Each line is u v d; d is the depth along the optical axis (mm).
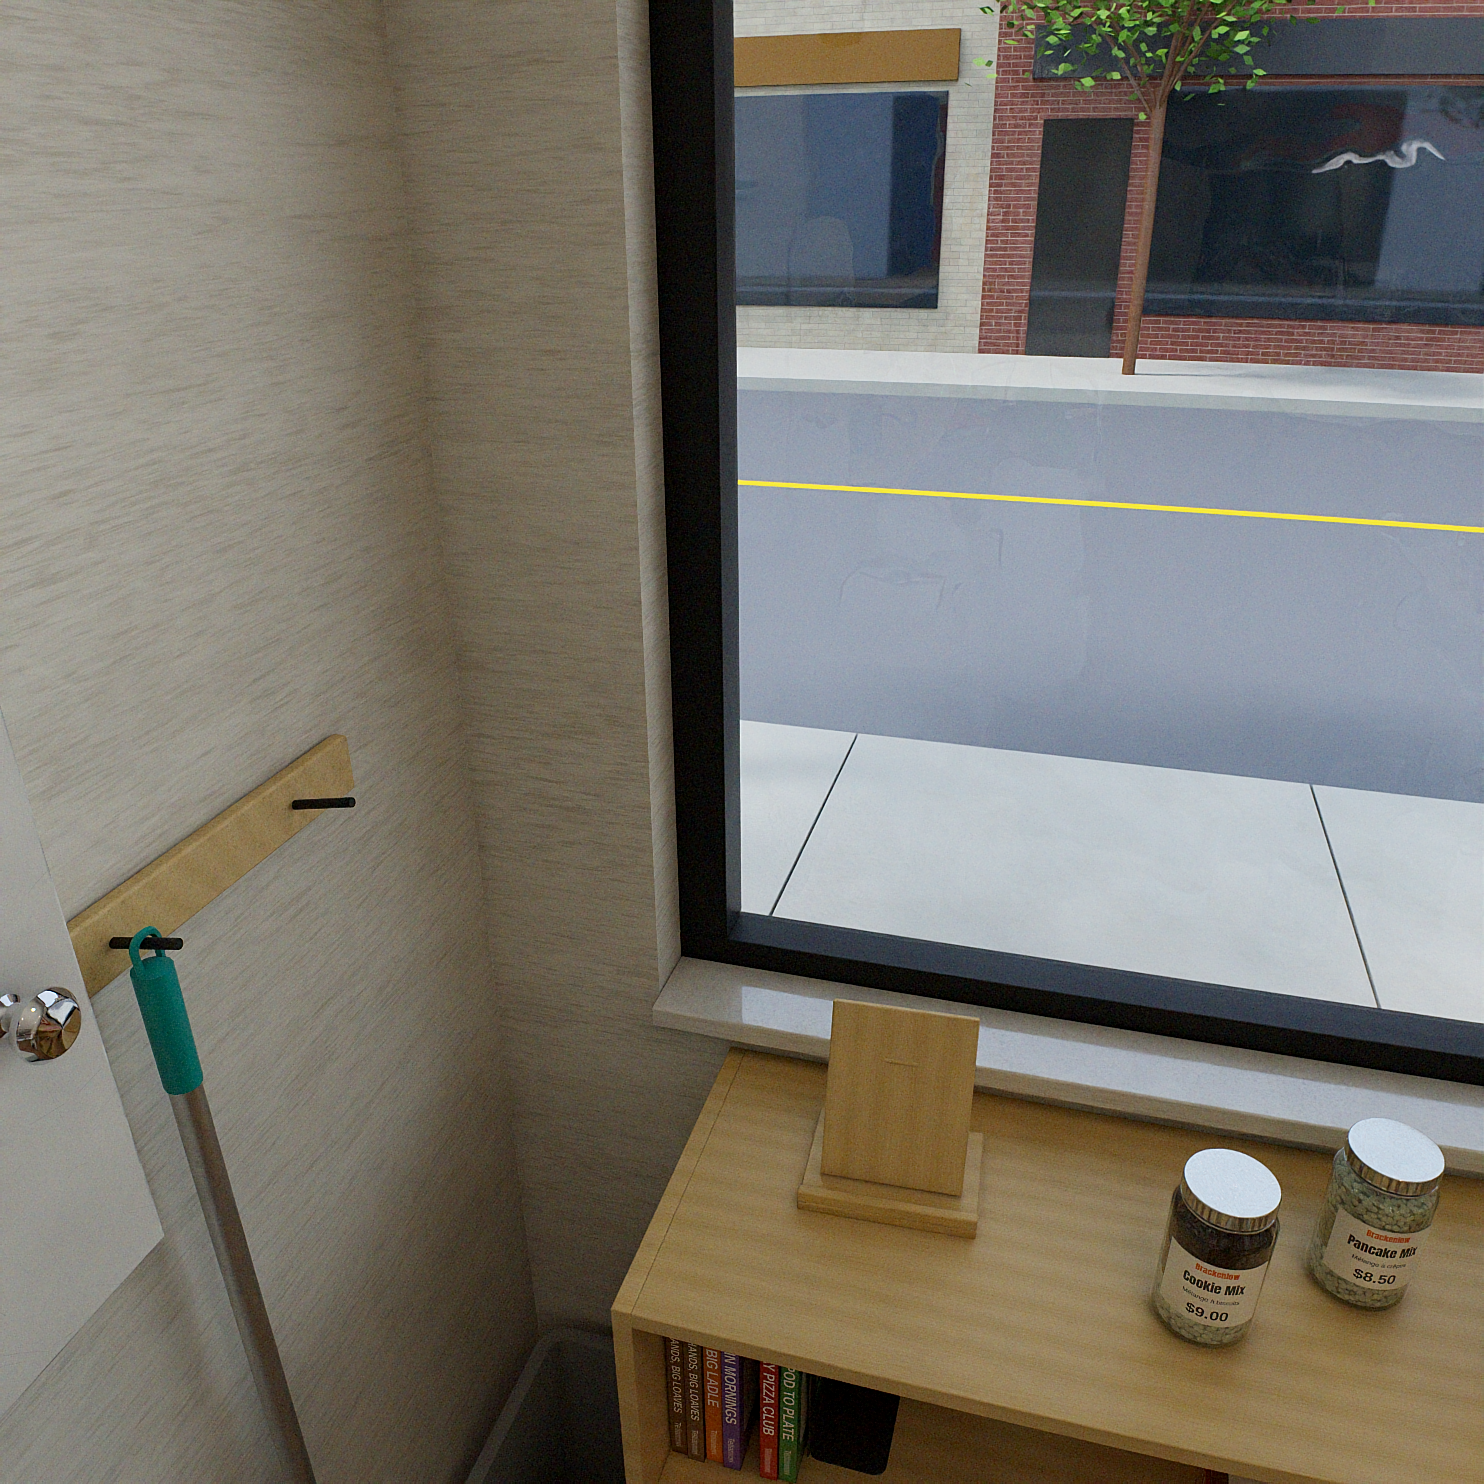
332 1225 1058
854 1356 921
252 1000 913
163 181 728
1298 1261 993
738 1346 937
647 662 1111
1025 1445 1135
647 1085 1328
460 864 1221
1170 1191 1069
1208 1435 852
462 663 1162
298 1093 986
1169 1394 884
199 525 799
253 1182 938
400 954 1124
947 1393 891
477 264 989
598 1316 1529
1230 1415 866
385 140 947
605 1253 1471
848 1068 1057
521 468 1056
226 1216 826
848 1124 1065
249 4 779
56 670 696
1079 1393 887
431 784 1145
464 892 1236
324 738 967
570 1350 1504
